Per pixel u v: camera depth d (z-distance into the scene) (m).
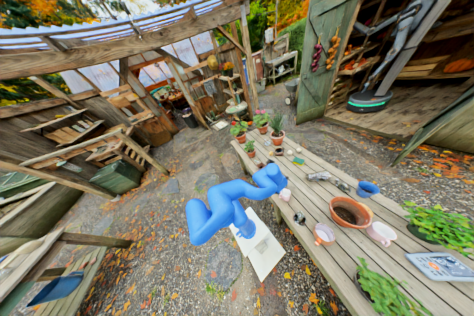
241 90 2.996
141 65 3.113
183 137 3.964
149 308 1.326
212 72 3.670
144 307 1.340
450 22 2.146
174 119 5.575
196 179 2.417
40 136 2.201
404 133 1.928
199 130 4.011
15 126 2.065
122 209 2.403
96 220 2.391
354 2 1.660
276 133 1.290
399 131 1.972
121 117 3.386
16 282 1.104
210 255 1.450
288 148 1.284
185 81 3.638
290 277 1.176
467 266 0.579
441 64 2.378
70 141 2.299
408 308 0.467
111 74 4.016
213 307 1.189
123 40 1.519
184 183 2.433
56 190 2.856
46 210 2.633
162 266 1.526
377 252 0.642
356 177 1.641
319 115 2.677
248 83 4.687
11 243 2.328
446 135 1.610
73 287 1.426
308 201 0.867
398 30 1.761
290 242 1.340
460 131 1.541
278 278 1.189
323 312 1.026
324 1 1.573
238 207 0.698
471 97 1.119
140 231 1.942
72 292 1.429
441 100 2.211
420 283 0.577
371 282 0.486
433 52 2.575
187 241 1.637
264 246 1.212
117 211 2.402
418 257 0.602
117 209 2.442
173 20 2.379
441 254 0.601
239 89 3.094
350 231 0.710
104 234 2.118
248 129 3.224
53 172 2.008
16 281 1.105
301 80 2.117
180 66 3.420
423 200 1.356
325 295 1.069
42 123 2.213
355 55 2.492
